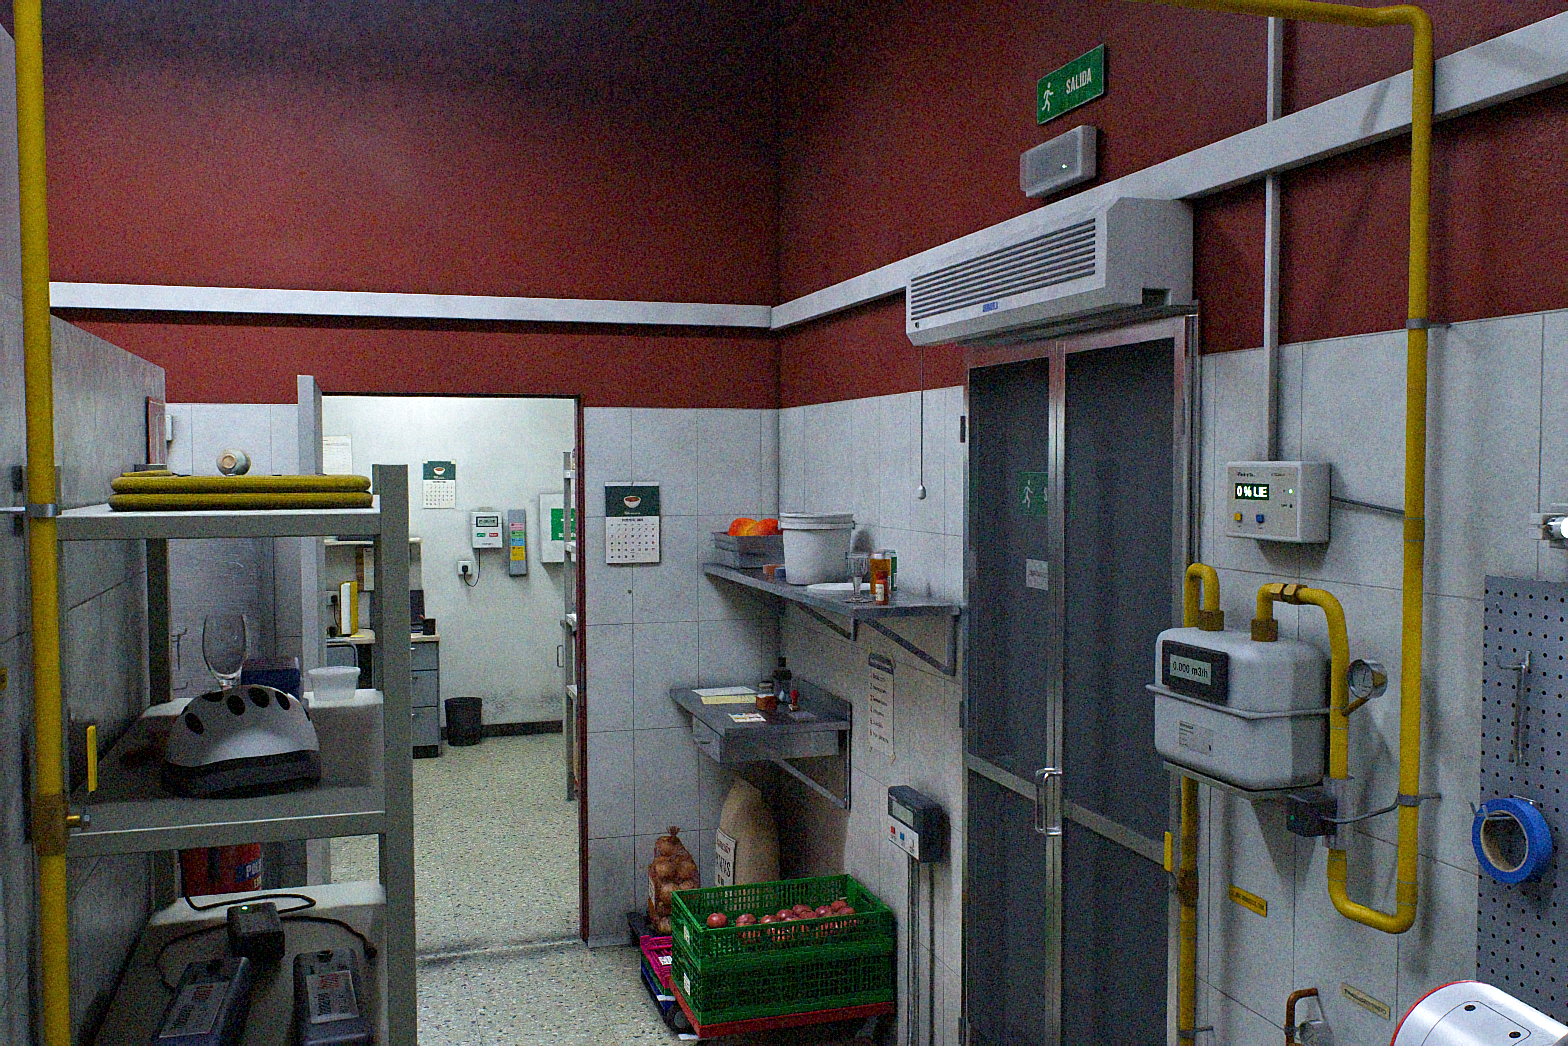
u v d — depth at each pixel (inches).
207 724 71.81
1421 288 78.62
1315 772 89.16
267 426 185.86
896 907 164.73
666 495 202.82
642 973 188.06
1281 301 94.75
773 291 206.62
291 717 73.02
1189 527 104.35
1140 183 108.01
